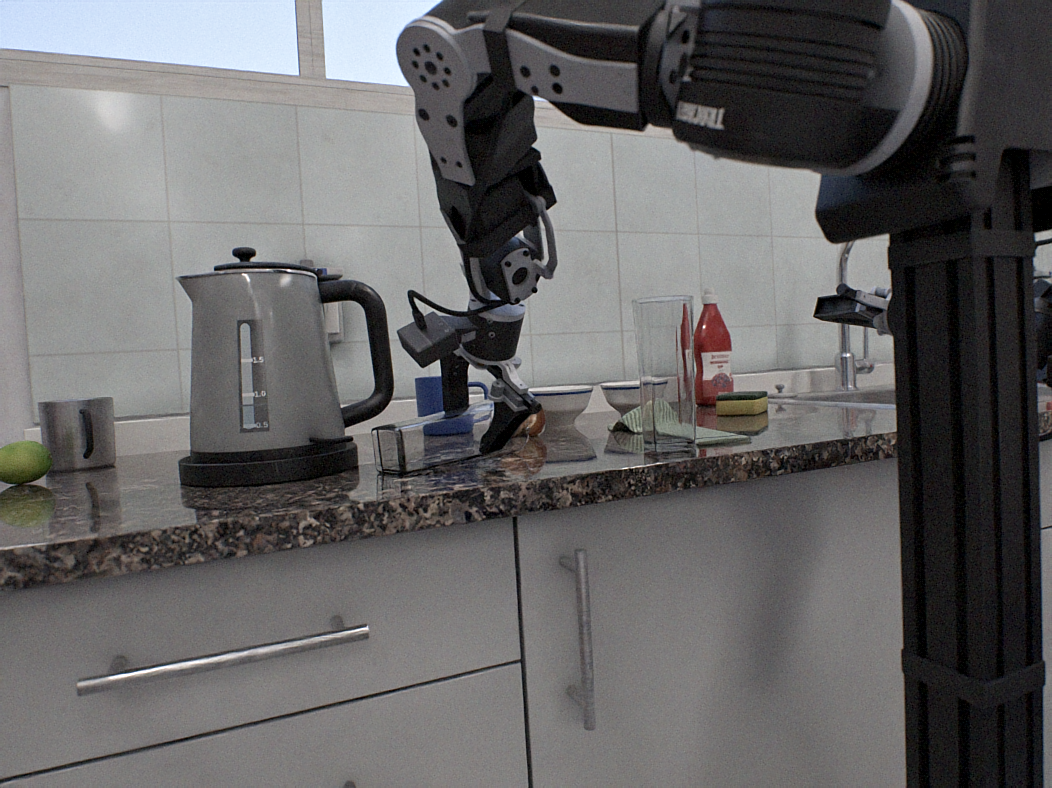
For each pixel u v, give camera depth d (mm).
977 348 421
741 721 752
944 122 391
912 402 471
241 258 724
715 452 706
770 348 1547
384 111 1199
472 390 1268
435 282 1237
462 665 623
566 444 842
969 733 450
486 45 431
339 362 1172
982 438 424
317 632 572
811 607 790
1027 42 399
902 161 414
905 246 459
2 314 986
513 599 642
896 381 475
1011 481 436
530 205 579
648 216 1414
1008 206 431
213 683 540
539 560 652
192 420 692
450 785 619
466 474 655
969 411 428
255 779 553
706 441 766
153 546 487
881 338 1687
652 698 705
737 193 1505
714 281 1483
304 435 687
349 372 1179
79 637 503
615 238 1384
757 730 761
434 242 1236
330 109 1160
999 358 429
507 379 676
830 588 802
